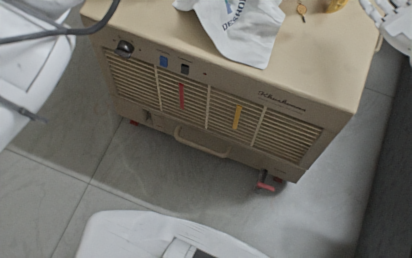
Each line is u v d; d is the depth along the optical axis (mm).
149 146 1351
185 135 1239
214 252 926
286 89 814
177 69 913
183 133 1231
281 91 827
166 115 1171
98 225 888
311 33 857
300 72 823
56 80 349
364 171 1334
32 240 1239
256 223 1269
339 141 1369
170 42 843
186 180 1313
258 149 1127
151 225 915
